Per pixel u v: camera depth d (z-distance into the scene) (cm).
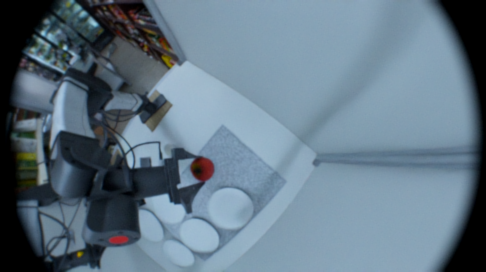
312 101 27.1
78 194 6.4
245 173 49.0
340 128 26.5
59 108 6.0
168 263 40.3
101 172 8.7
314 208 33.0
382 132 16.0
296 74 23.5
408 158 11.4
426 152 8.0
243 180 48.5
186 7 20.2
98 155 8.7
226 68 41.1
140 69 156.3
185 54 50.6
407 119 9.7
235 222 44.8
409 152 11.6
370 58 9.6
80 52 57.8
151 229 42.7
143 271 30.1
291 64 21.9
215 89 54.6
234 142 50.7
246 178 48.7
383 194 14.9
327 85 19.8
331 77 17.6
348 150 30.4
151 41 93.6
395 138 13.8
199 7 19.0
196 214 45.7
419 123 8.0
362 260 10.1
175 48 45.0
